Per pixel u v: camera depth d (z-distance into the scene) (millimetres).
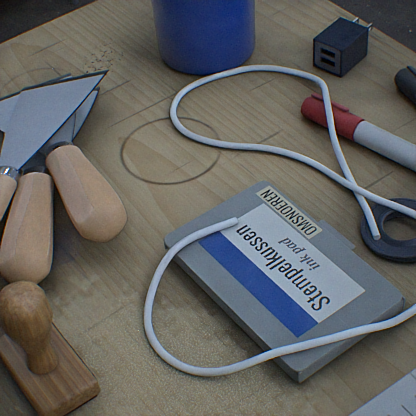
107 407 453
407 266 509
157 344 475
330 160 577
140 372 467
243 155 586
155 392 458
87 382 446
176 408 450
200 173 576
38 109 607
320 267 490
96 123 619
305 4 714
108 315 497
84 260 528
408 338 472
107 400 456
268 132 601
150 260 525
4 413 453
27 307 411
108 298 506
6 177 548
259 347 475
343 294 475
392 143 564
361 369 460
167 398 455
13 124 607
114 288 511
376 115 608
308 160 571
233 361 469
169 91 640
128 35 697
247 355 472
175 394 456
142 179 575
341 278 483
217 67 643
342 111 587
